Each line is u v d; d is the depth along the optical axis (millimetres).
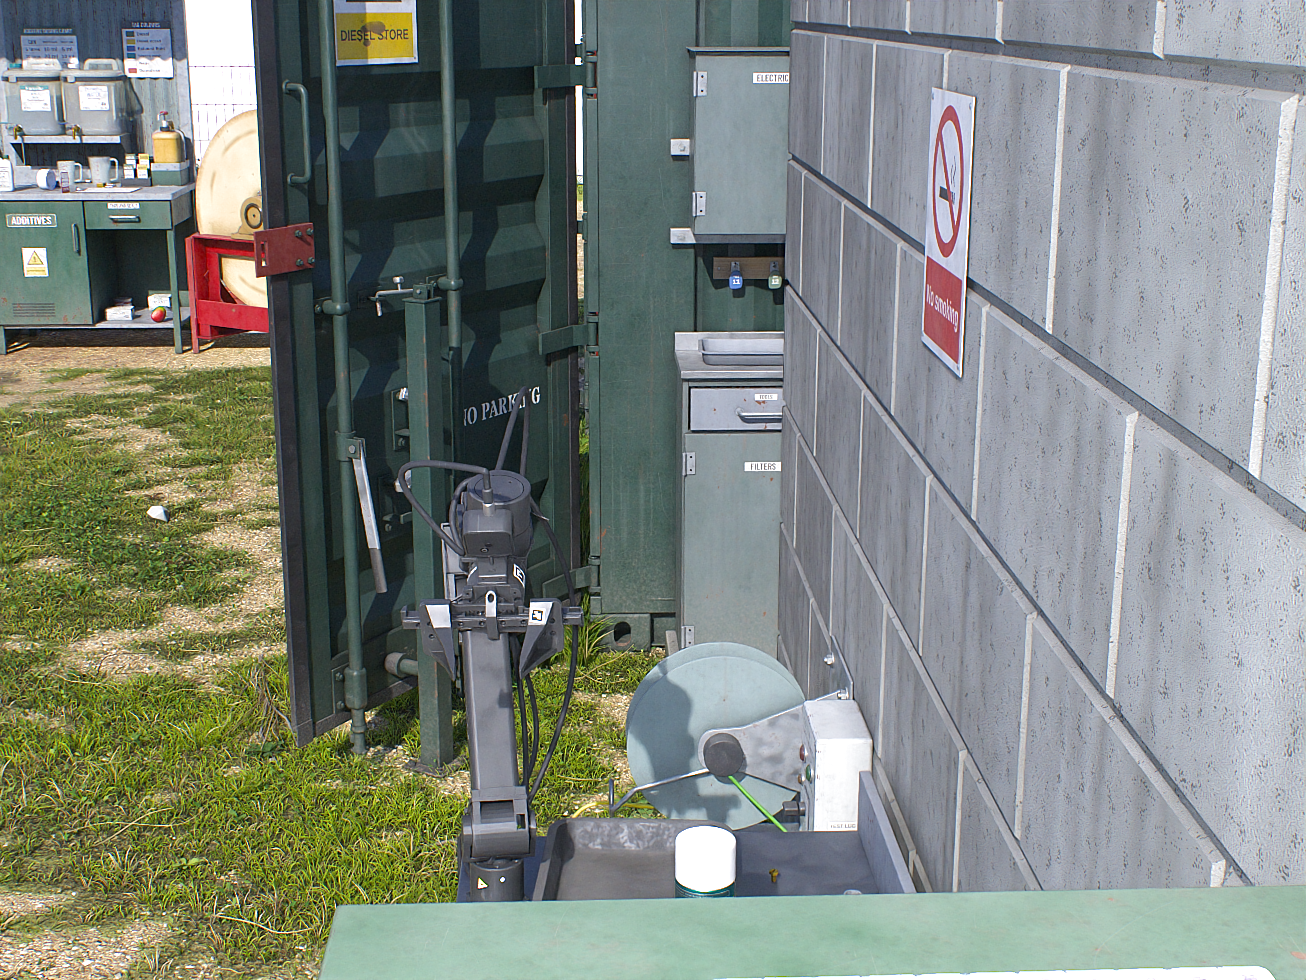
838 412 2584
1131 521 1219
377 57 4099
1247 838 1012
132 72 9763
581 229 7267
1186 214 1103
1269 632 976
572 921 806
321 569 4167
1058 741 1411
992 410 1623
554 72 4665
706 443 4728
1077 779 1358
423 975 761
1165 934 796
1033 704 1487
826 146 2675
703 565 4818
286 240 3890
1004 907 819
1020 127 1512
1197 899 827
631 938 791
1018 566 1533
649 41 4740
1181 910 817
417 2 4198
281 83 3832
